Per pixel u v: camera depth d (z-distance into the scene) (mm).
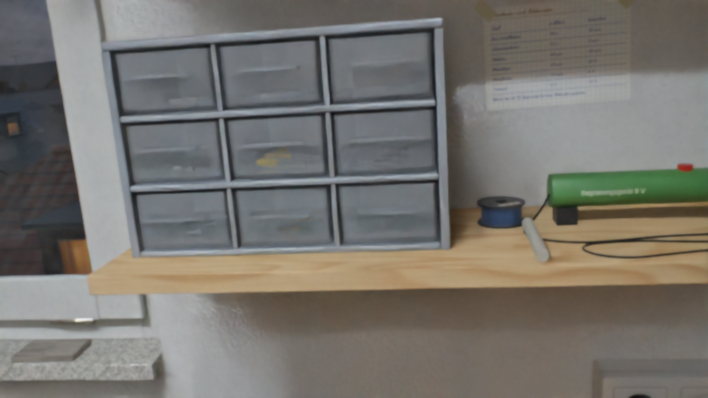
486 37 661
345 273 527
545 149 683
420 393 769
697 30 638
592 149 677
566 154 681
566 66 659
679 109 658
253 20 685
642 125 665
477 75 672
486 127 684
